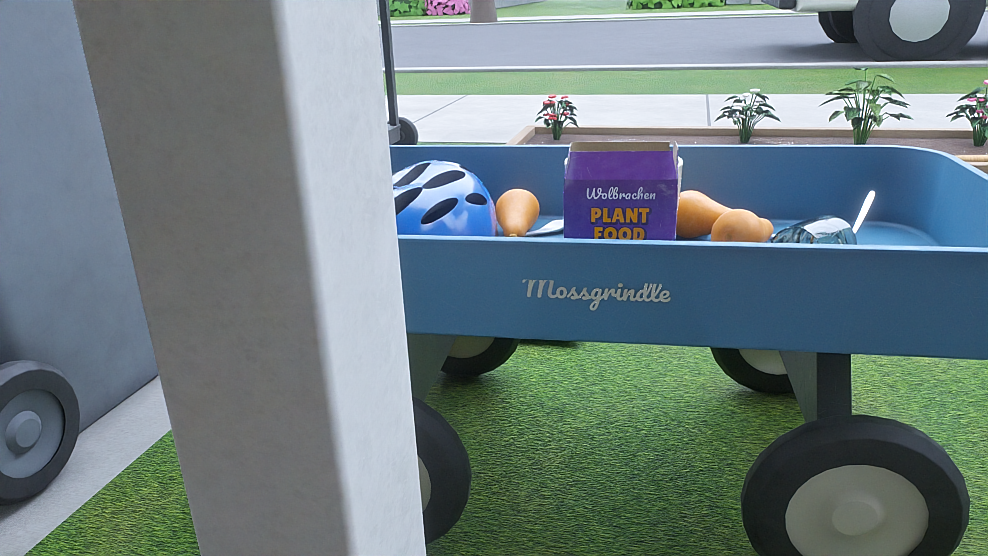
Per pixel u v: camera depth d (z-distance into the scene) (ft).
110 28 1.231
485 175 3.973
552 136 9.711
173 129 1.272
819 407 2.911
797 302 2.406
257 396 1.447
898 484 2.541
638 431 3.828
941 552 2.586
